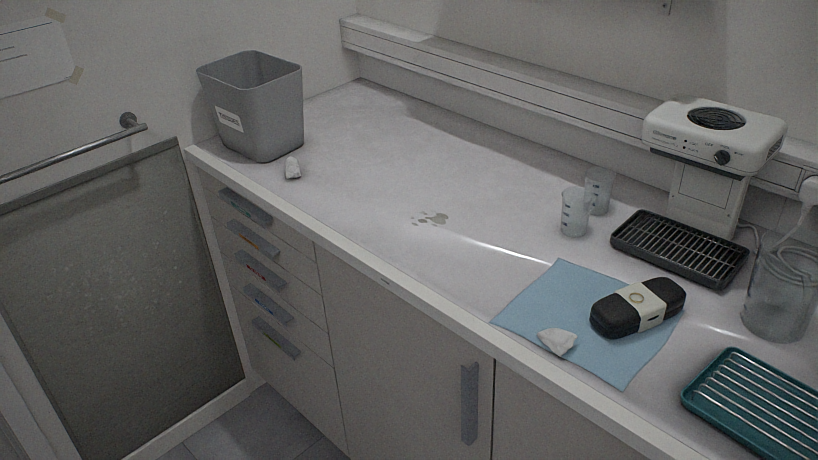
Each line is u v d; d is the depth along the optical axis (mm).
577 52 1404
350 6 1852
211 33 1588
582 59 1403
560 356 1014
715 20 1168
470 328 1078
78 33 1377
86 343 1675
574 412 1005
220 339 1995
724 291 1121
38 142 1405
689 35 1214
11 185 1401
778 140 1038
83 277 1598
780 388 915
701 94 1247
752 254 1198
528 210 1351
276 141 1554
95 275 1619
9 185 1398
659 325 1060
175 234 1735
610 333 1024
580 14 1358
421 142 1617
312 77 1856
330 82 1909
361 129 1691
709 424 902
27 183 1422
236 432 2057
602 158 1465
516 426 1142
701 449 871
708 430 894
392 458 1612
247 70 1658
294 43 1768
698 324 1060
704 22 1184
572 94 1379
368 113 1768
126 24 1439
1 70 1302
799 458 848
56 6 1328
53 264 1532
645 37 1278
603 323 1024
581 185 1419
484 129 1657
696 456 862
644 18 1262
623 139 1337
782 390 914
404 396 1410
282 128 1550
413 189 1440
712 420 891
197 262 1822
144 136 1570
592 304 1109
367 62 1922
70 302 1600
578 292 1136
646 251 1179
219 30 1599
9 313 1504
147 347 1814
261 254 1642
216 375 2042
